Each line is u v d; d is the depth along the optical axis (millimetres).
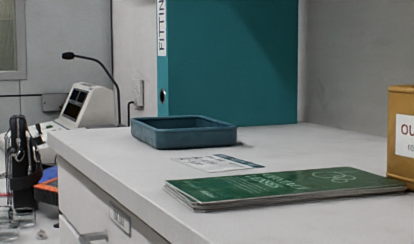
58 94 2451
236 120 1187
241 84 1184
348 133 1097
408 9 989
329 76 1187
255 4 1180
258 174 700
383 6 1041
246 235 513
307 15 1246
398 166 669
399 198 634
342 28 1145
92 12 2483
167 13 1116
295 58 1223
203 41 1147
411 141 649
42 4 2413
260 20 1187
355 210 589
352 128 1131
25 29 2400
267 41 1197
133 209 681
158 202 622
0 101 2391
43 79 2440
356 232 520
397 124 666
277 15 1200
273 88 1211
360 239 502
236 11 1167
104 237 846
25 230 1273
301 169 783
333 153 897
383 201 622
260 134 1090
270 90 1209
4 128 2405
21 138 1369
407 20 992
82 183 974
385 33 1040
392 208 596
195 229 531
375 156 871
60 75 2461
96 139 1042
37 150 1370
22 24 2390
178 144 932
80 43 2477
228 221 554
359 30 1101
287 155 882
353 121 1127
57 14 2436
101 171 800
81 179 979
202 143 944
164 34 1132
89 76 2501
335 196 629
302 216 569
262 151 916
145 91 2180
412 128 647
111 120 2155
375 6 1059
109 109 2149
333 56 1173
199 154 894
